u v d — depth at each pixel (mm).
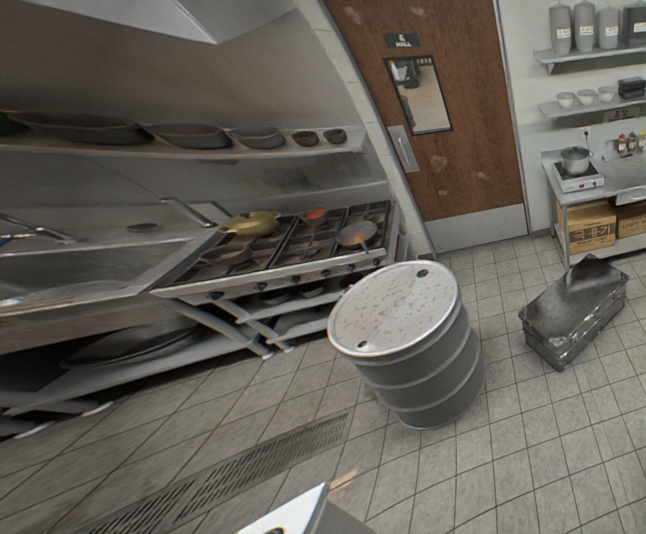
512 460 2066
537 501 1925
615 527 1846
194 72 2171
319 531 1315
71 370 2561
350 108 2373
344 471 2102
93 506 2255
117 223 2527
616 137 3109
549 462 2051
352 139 2354
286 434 2285
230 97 2238
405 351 1702
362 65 2308
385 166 2679
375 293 1963
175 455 2325
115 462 2368
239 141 2187
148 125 2275
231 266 2235
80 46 2118
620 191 2660
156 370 2490
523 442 2133
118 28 2086
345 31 2198
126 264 2467
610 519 1866
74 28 2089
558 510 1896
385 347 1701
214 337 2604
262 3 1766
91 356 2508
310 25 2118
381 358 1684
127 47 2118
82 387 2474
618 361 2505
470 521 1889
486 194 3142
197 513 2126
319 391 2446
